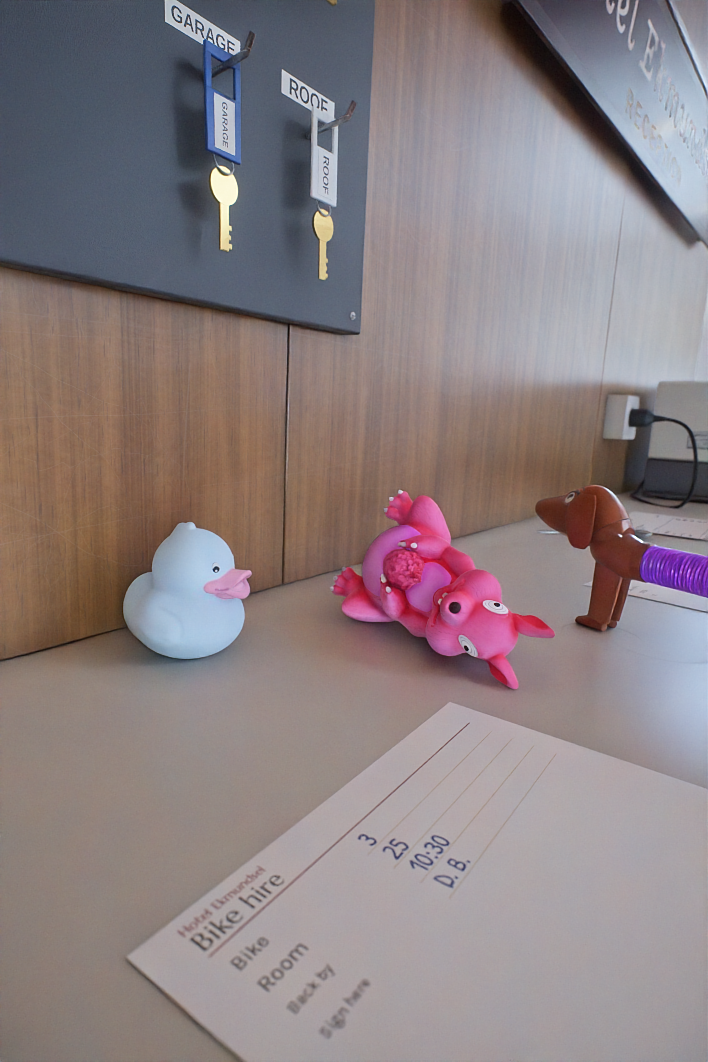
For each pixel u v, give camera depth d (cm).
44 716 32.0
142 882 21.3
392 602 43.4
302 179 49.2
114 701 33.8
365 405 62.5
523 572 66.0
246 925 19.7
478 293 76.8
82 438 39.9
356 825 24.6
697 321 174.0
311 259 51.3
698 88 127.4
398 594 43.5
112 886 21.1
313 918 20.1
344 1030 16.5
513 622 38.5
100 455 41.1
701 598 59.0
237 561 52.0
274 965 18.3
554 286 94.4
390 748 30.3
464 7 65.5
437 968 18.5
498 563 69.5
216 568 38.6
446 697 36.1
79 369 39.1
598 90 88.4
